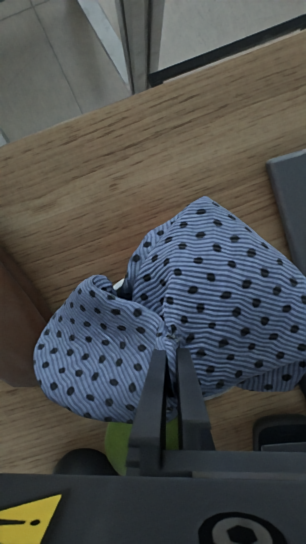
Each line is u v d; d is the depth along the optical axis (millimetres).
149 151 249
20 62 895
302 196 246
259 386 166
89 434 313
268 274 142
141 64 519
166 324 133
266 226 264
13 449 317
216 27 878
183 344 138
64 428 311
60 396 156
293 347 146
